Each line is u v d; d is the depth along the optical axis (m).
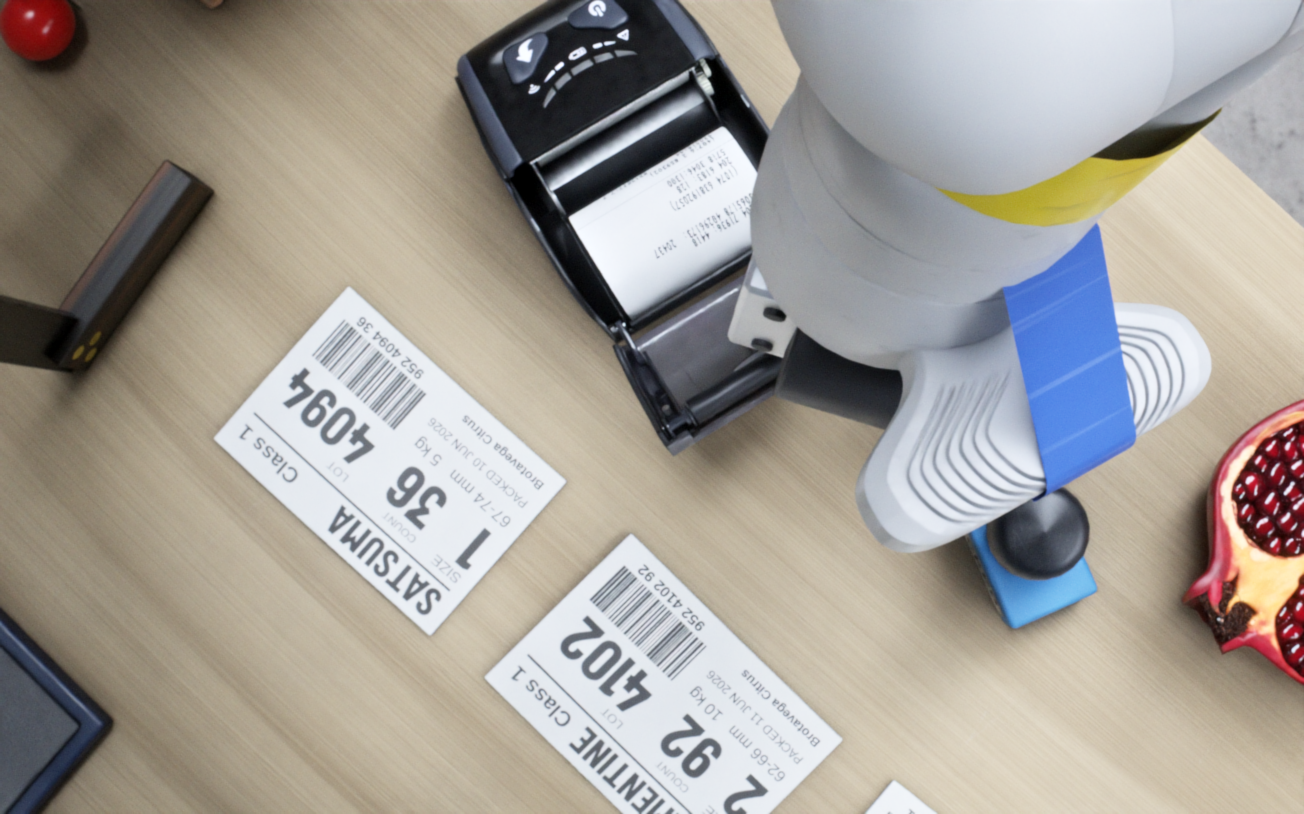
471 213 0.582
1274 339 0.617
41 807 0.541
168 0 0.574
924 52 0.235
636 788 0.569
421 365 0.573
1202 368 0.416
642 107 0.569
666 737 0.572
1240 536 0.560
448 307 0.578
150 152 0.568
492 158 0.549
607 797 0.567
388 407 0.570
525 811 0.565
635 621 0.574
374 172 0.579
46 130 0.563
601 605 0.573
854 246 0.357
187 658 0.554
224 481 0.561
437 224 0.580
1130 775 0.595
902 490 0.390
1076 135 0.248
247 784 0.552
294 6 0.580
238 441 0.561
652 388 0.542
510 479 0.573
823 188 0.348
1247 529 0.562
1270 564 0.561
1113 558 0.601
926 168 0.256
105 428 0.557
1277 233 0.621
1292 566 0.562
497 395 0.578
